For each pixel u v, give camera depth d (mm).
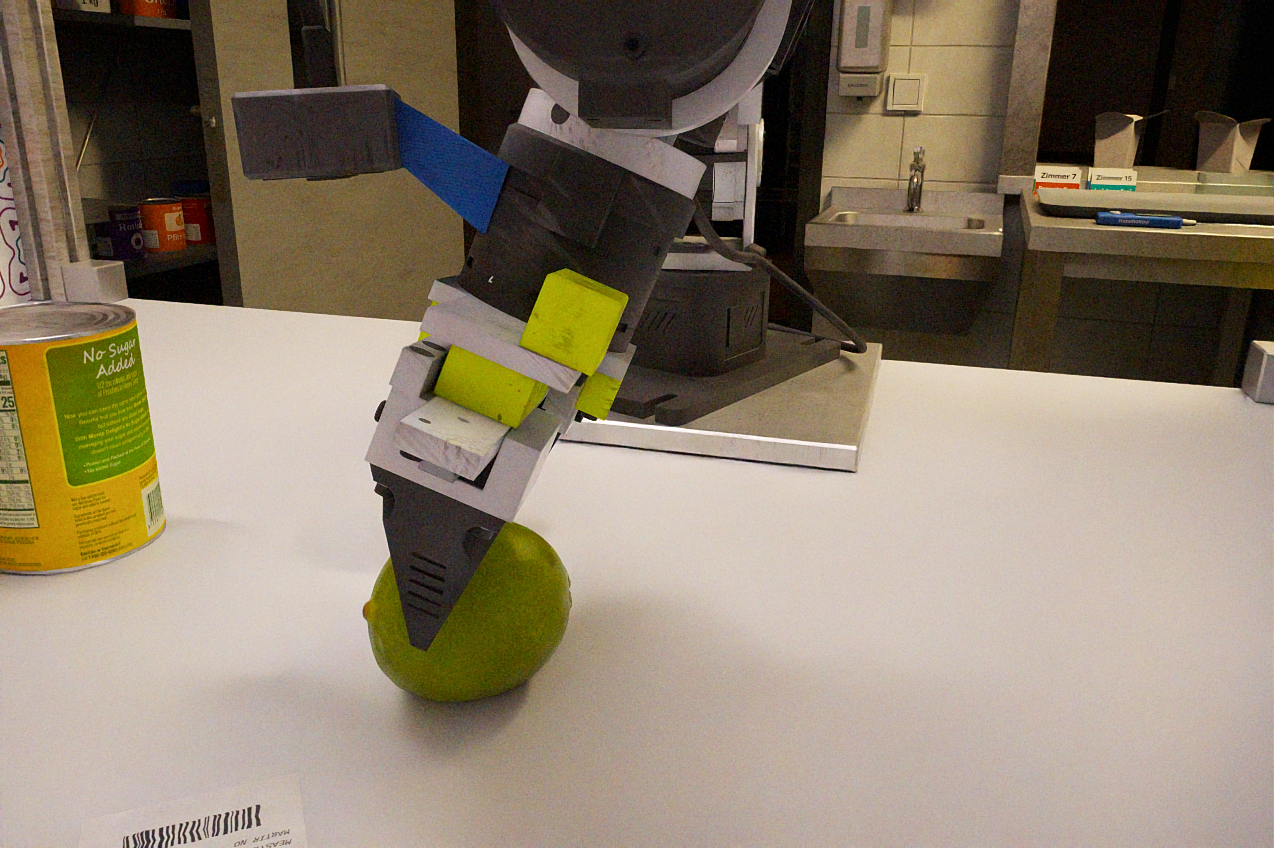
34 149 898
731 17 198
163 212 2332
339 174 278
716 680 354
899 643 379
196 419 621
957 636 385
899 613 401
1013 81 2197
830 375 678
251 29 1853
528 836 279
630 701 341
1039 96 2189
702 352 628
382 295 2401
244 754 312
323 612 396
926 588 422
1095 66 4165
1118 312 2318
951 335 2456
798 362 674
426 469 234
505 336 254
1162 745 322
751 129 602
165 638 376
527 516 487
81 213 949
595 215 273
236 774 303
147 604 400
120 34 2486
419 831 281
